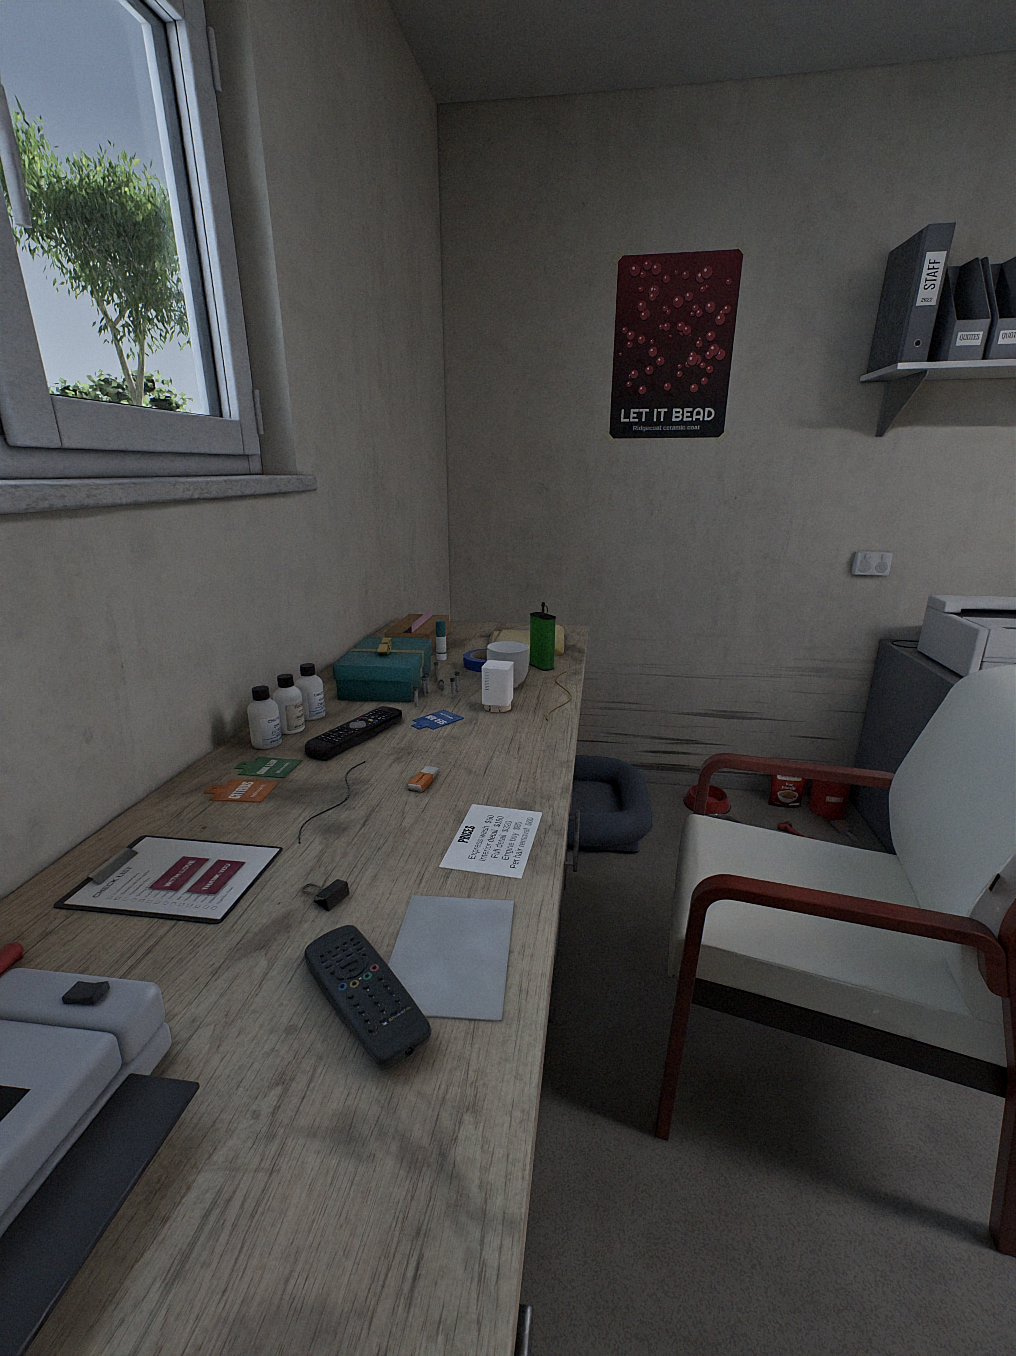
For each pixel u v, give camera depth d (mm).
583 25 1788
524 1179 425
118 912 668
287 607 1297
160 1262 383
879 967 1187
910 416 2243
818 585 2462
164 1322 358
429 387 2235
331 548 1493
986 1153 1331
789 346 2229
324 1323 357
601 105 2099
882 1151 1328
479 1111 467
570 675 1429
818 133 2042
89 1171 403
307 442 1349
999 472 2258
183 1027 536
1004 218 2043
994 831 1049
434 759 1017
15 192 693
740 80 2030
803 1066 1506
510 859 760
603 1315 1074
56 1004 474
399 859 760
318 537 1422
